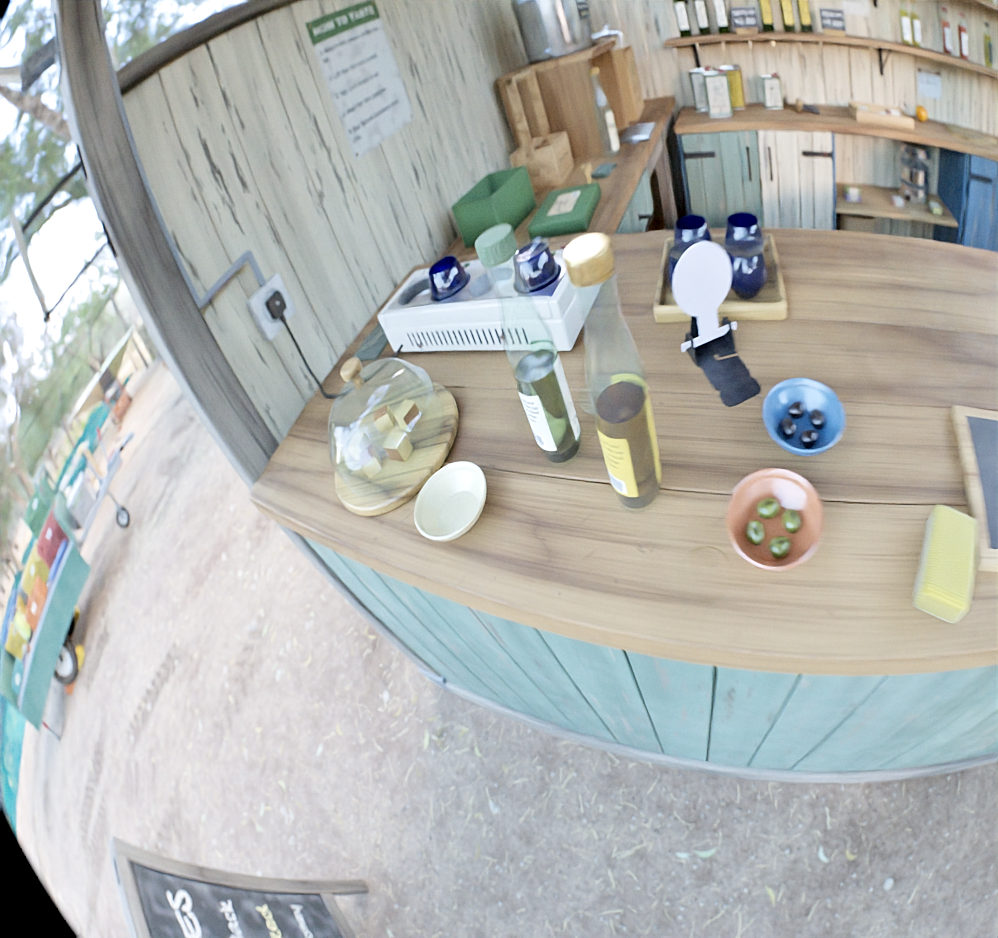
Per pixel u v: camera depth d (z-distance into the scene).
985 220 1.234
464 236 1.161
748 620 0.329
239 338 0.686
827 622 0.301
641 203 1.284
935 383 0.398
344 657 1.449
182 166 0.501
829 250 0.621
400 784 1.091
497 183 1.242
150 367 8.074
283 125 0.704
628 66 1.564
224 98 0.552
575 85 1.305
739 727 0.592
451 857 0.914
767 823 0.787
